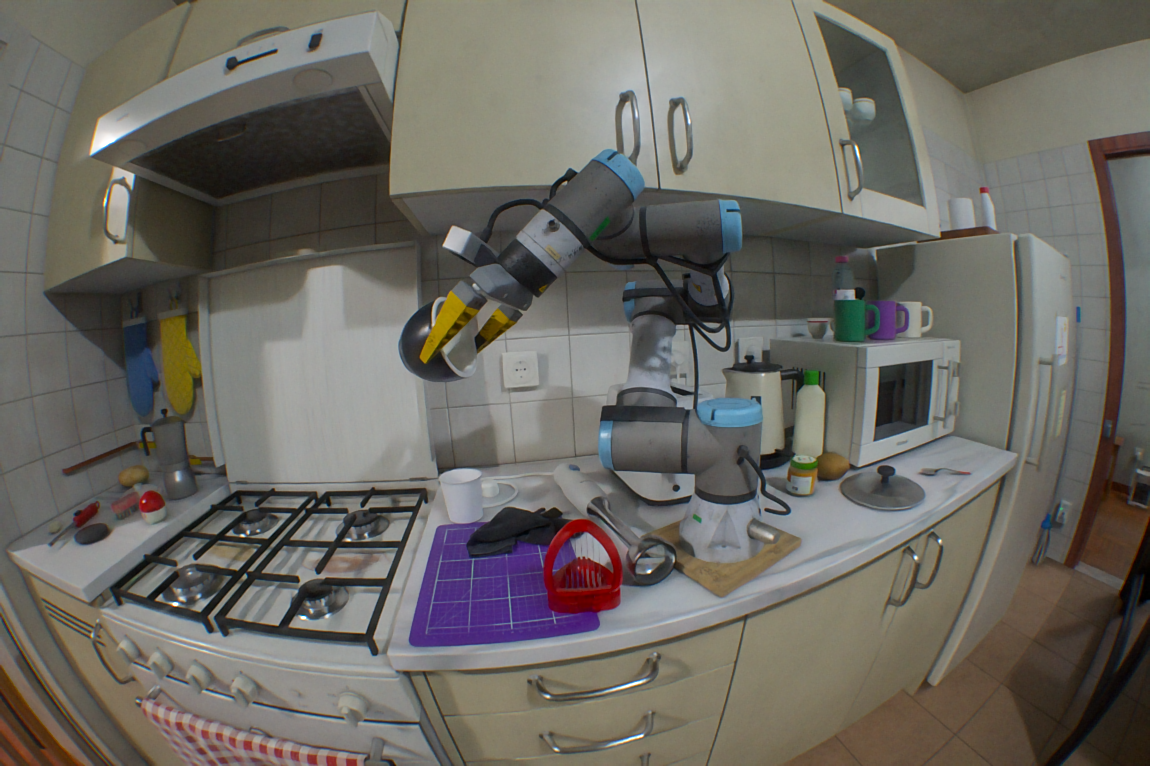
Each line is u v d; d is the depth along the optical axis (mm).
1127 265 858
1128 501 776
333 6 477
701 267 473
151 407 710
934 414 754
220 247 752
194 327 757
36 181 256
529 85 561
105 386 610
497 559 542
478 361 923
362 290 809
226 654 306
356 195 820
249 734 275
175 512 558
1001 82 948
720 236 416
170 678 281
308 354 792
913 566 558
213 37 417
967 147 1238
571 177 398
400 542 609
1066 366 640
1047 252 542
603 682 437
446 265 884
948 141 1196
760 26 622
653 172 617
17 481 239
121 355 685
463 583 480
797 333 1084
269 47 338
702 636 457
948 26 801
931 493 550
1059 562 899
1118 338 641
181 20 367
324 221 811
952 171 1210
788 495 670
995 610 713
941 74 1156
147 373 691
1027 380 572
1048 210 947
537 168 582
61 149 306
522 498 761
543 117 573
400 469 848
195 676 273
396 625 387
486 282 351
